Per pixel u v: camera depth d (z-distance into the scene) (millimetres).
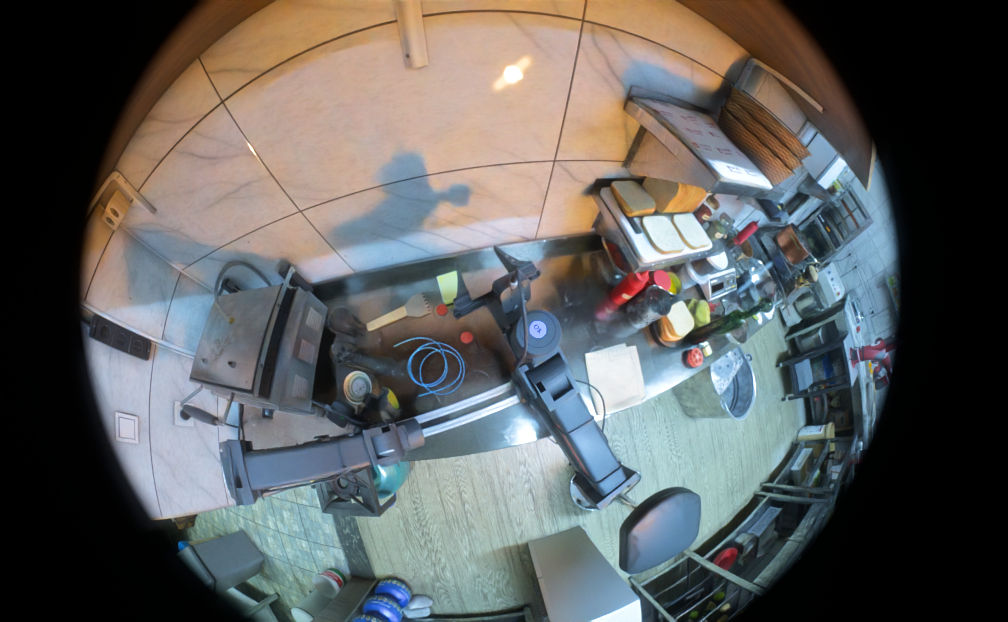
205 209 279
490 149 416
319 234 498
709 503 848
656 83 286
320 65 190
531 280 413
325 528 858
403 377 603
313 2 102
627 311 669
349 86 238
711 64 212
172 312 313
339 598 434
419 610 573
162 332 262
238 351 360
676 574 580
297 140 279
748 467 897
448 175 455
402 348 639
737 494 808
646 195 491
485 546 907
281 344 441
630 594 306
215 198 276
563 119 373
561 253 780
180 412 269
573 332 659
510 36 223
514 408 570
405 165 407
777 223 994
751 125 222
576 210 636
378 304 699
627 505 710
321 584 527
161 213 197
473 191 510
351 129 305
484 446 525
